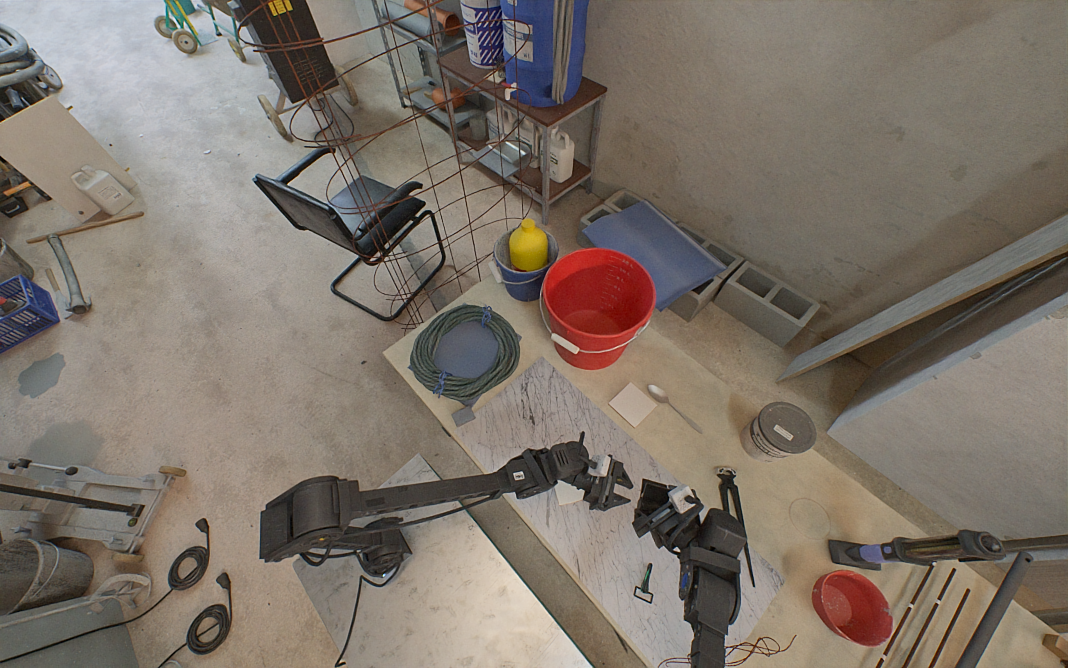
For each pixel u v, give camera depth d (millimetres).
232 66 3892
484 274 2400
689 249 2163
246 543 1706
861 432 1676
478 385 1219
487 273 2403
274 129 3300
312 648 1508
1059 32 1042
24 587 1615
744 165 1853
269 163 3066
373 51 3842
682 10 1664
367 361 2132
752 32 1531
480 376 1280
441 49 2548
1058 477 1231
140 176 3062
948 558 759
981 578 946
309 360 2153
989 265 1195
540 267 1312
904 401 1455
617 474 848
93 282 2522
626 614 942
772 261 2036
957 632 898
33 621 1395
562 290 1268
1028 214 1276
